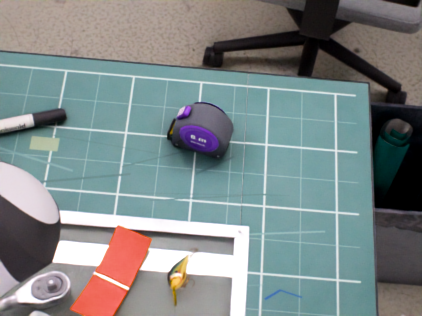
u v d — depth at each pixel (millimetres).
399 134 1828
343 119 1274
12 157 1210
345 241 1169
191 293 1128
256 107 1277
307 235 1171
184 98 1278
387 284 2126
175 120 1238
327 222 1183
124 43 2472
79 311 1079
